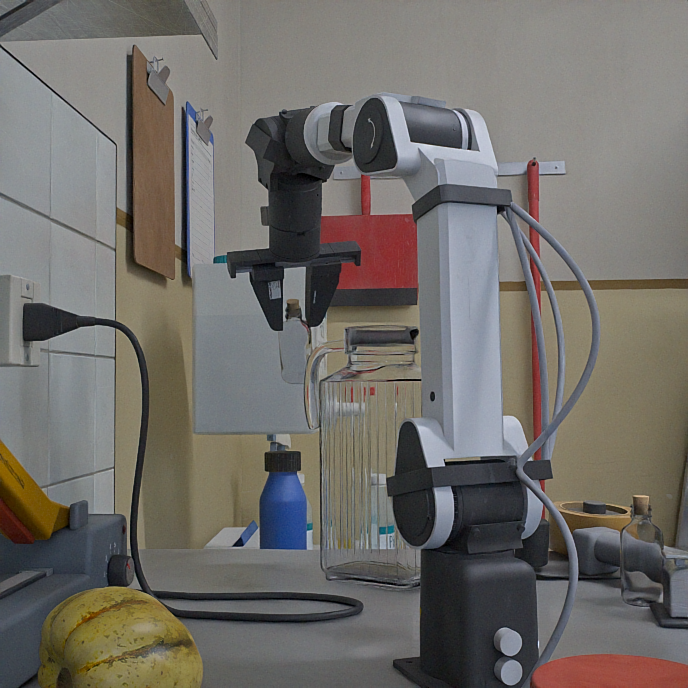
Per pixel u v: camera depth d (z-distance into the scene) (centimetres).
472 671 58.9
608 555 93.7
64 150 105.7
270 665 66.8
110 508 120.7
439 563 62.4
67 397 105.7
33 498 68.0
